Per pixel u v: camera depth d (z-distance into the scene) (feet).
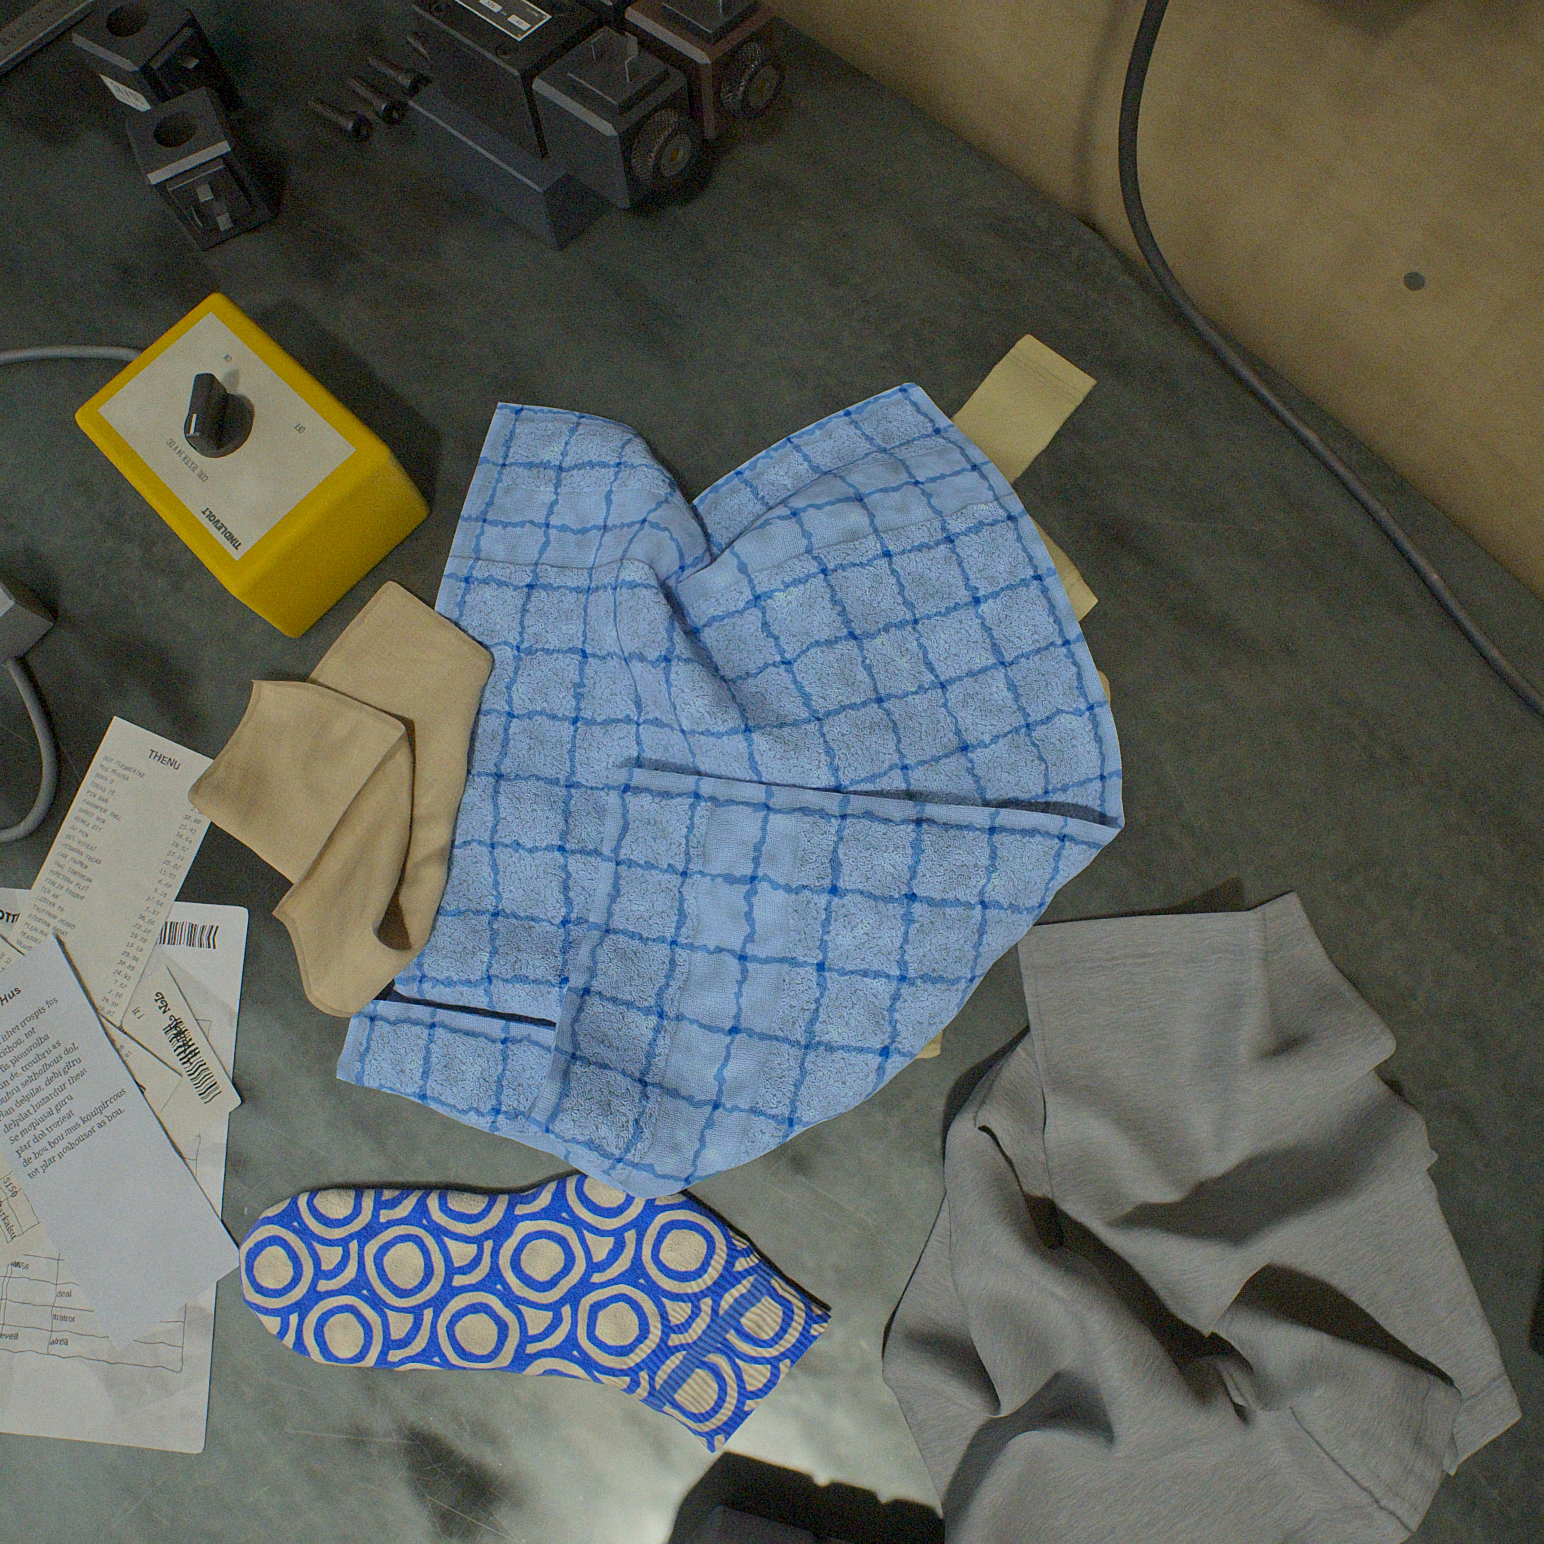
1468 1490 1.060
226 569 1.095
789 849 1.119
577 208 1.356
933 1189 1.136
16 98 1.467
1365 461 1.348
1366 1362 1.011
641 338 1.367
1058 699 1.220
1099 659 1.275
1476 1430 1.065
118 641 1.264
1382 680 1.277
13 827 1.190
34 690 1.237
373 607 1.269
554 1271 1.087
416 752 1.207
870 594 1.207
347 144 1.445
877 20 1.440
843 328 1.375
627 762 1.220
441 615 1.257
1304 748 1.255
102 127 1.454
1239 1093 1.094
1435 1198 1.128
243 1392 1.068
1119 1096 1.142
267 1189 1.120
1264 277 1.320
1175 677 1.272
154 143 1.258
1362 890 1.216
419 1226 1.094
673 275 1.391
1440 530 1.328
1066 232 1.421
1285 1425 1.040
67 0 1.484
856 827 1.126
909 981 1.098
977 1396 1.016
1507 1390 1.076
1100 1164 1.114
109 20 1.314
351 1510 1.043
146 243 1.404
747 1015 1.103
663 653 1.143
